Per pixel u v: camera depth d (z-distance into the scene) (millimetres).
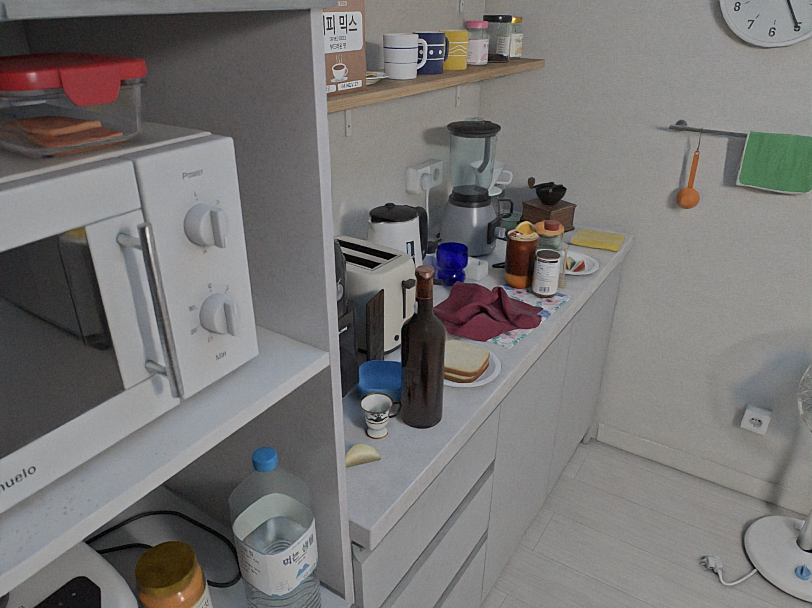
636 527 1982
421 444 1049
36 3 354
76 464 537
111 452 579
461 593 1424
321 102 617
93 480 545
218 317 610
